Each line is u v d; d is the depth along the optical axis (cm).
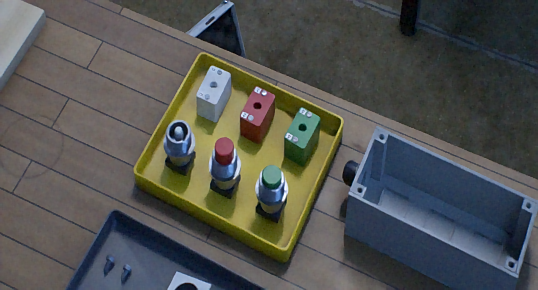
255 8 254.6
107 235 105.8
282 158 111.8
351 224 105.0
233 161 105.3
